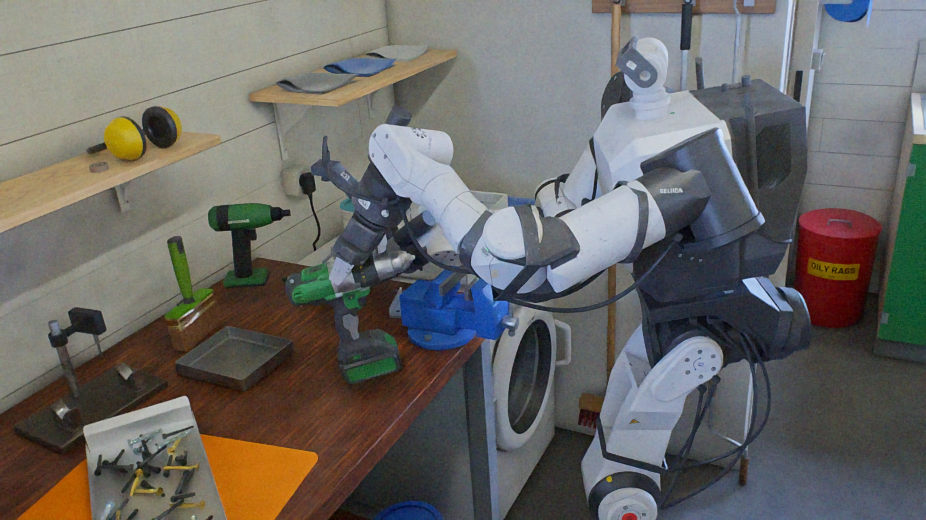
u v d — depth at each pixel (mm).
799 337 1375
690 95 1323
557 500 2407
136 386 1423
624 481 1490
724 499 2369
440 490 2174
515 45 2235
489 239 1015
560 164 2324
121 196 1574
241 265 1705
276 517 1135
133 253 1645
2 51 1339
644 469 1493
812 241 3134
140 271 1668
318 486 1190
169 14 1646
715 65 2019
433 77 2393
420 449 2143
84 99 1493
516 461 2352
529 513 2364
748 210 1046
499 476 2239
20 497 1208
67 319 1524
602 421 1567
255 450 1275
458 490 2142
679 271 1265
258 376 1461
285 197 2066
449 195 1099
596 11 2078
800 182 1213
